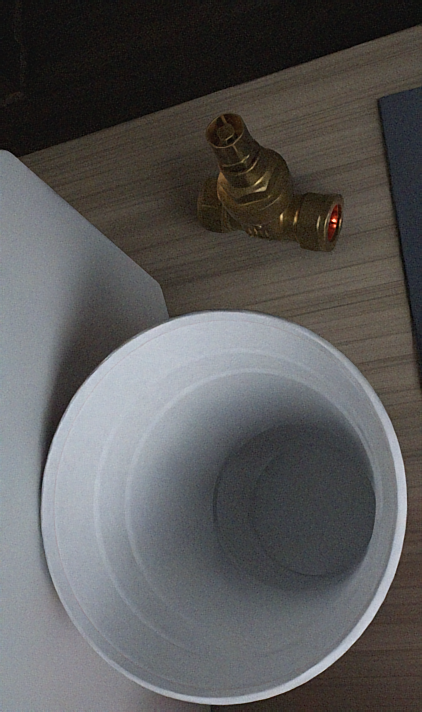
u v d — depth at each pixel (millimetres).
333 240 243
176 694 115
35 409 144
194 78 1293
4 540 124
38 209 168
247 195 218
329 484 222
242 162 205
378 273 238
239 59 1266
